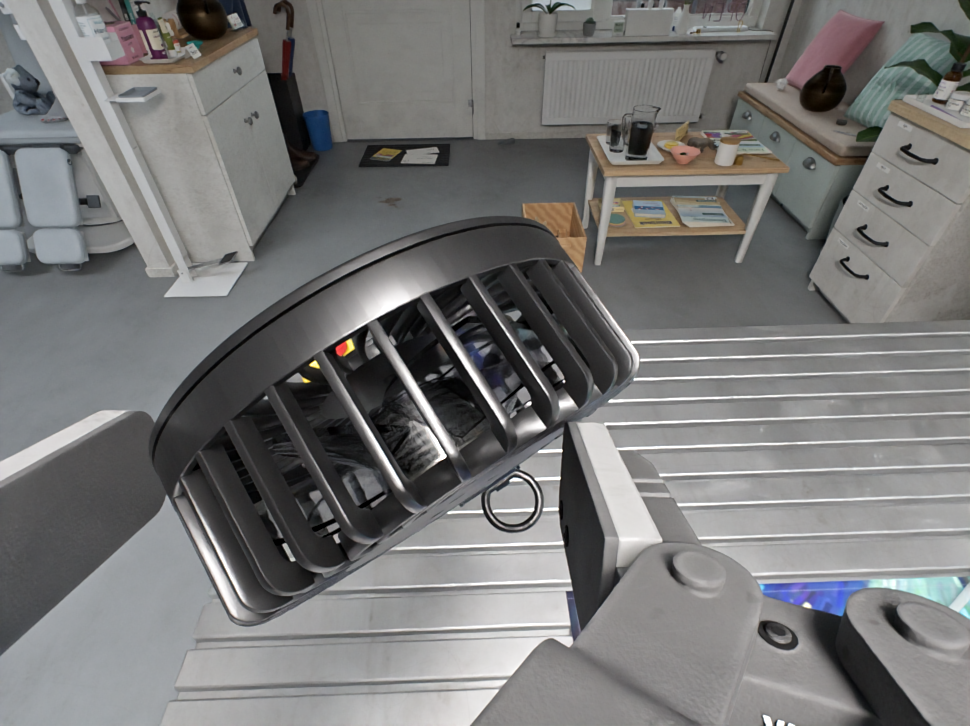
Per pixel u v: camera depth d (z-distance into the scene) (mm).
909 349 720
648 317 2075
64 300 2227
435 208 2853
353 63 3357
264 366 71
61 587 77
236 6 2683
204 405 74
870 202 1827
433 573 488
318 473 67
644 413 637
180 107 1984
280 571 73
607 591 61
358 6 3143
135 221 2179
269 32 3228
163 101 1969
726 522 523
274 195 2662
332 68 3369
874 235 1807
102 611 1233
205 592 1264
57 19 1631
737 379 688
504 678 426
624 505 65
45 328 2079
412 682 426
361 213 2820
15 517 69
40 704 1090
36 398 1779
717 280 2270
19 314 2154
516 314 2103
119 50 1727
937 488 550
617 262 2396
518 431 76
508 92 3481
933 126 1545
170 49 1962
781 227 2630
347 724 398
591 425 89
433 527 524
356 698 411
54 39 1725
